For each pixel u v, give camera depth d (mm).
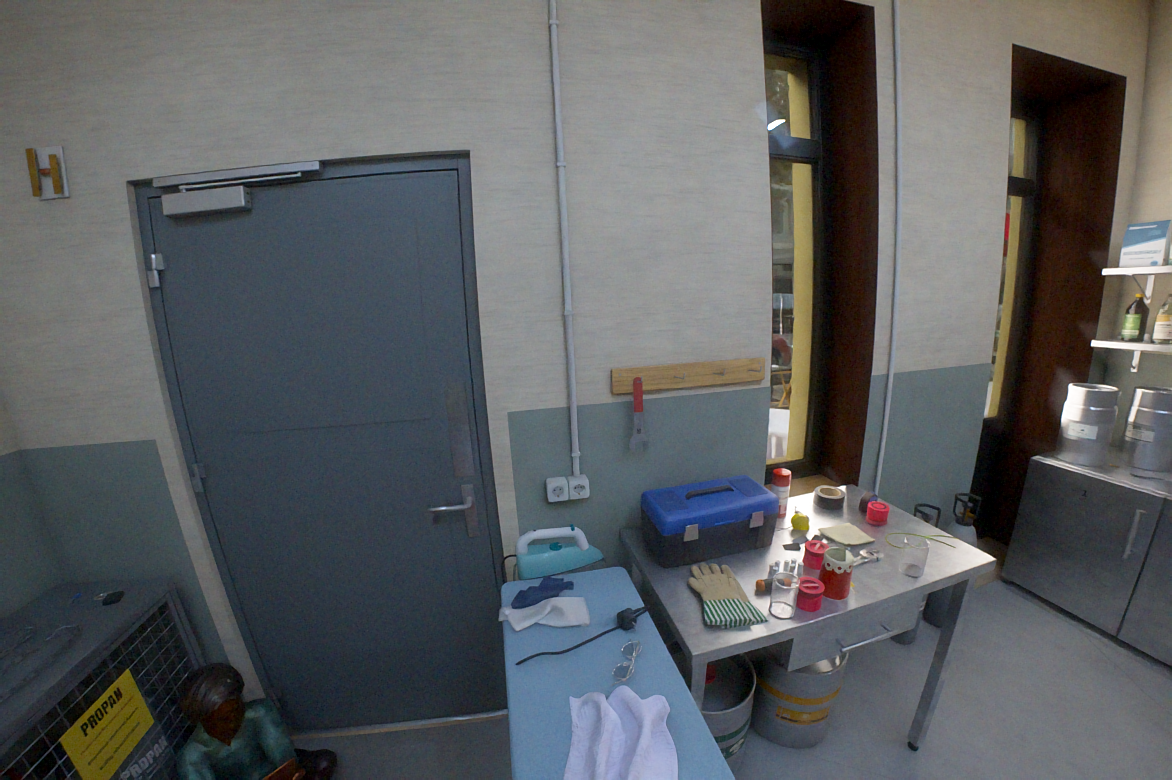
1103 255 1720
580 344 1306
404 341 1243
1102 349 1815
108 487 1117
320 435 1248
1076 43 1441
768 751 1316
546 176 1194
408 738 1438
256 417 1200
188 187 1016
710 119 1241
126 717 913
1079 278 1831
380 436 1283
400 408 1277
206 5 932
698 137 1246
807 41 1468
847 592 976
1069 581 1643
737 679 1316
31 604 997
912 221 1442
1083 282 1816
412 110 1093
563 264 1237
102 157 955
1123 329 1666
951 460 1715
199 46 950
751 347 1410
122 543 1155
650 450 1412
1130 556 1424
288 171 1058
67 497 1096
